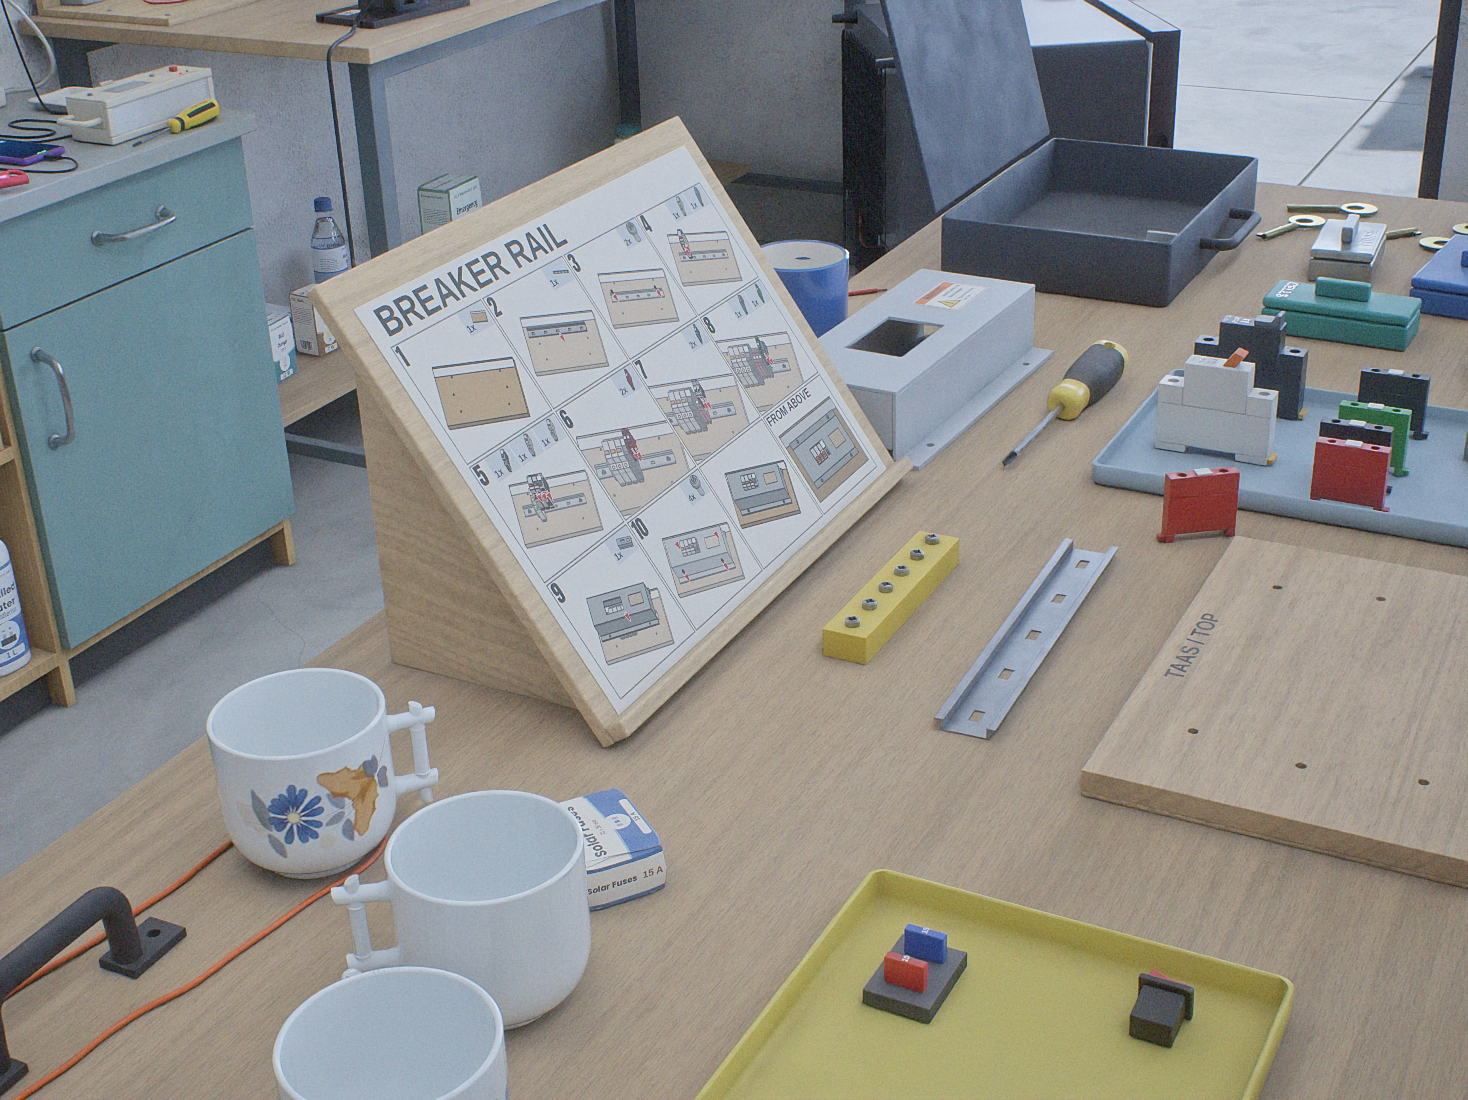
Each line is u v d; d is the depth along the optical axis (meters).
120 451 2.779
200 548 2.966
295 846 0.930
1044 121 1.949
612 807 0.961
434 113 4.062
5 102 2.937
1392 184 4.967
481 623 1.104
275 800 0.919
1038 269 1.701
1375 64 6.180
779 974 0.881
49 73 2.988
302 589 3.117
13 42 3.058
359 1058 0.777
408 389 1.039
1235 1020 0.838
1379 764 0.990
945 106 1.754
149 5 3.044
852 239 4.485
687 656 1.109
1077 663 1.125
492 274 1.123
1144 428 1.424
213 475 2.963
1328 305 1.569
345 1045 0.770
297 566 3.192
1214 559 1.238
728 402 1.242
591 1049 0.840
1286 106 5.725
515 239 1.150
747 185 4.658
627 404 1.168
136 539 2.840
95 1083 0.830
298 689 0.987
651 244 1.246
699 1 4.517
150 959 0.899
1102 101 3.741
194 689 2.839
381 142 2.864
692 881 0.947
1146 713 1.042
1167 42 3.706
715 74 4.575
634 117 4.629
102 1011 0.872
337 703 0.990
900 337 1.584
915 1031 0.839
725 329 1.270
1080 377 1.458
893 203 3.878
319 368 3.442
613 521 1.119
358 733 0.926
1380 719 1.029
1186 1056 0.819
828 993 0.864
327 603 3.070
